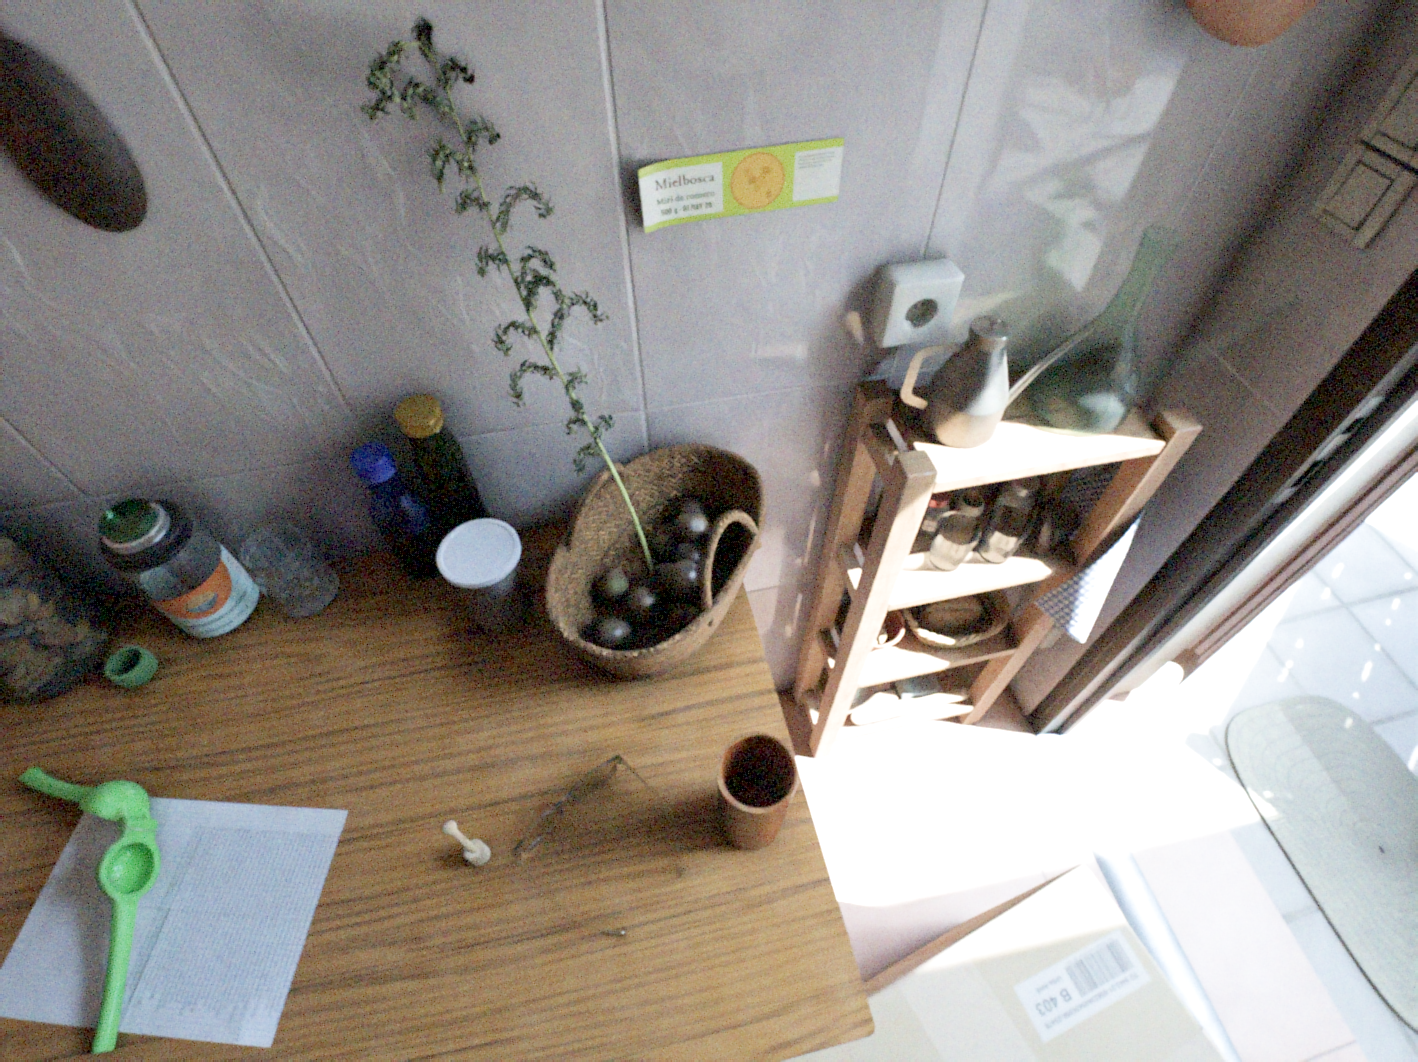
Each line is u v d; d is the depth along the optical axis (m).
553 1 0.501
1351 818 1.396
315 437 0.762
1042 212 0.739
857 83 0.595
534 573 0.897
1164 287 0.865
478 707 0.780
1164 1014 0.779
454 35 0.504
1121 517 0.952
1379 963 1.227
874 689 1.499
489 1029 0.589
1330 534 1.156
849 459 0.949
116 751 0.744
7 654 0.719
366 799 0.715
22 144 0.476
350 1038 0.583
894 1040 0.769
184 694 0.789
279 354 0.674
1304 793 1.432
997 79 0.616
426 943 0.631
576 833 0.694
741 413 0.879
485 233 0.628
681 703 0.783
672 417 0.859
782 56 0.565
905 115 0.626
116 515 0.727
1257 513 0.897
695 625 0.715
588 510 0.812
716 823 0.700
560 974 0.616
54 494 0.740
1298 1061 1.144
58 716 0.770
